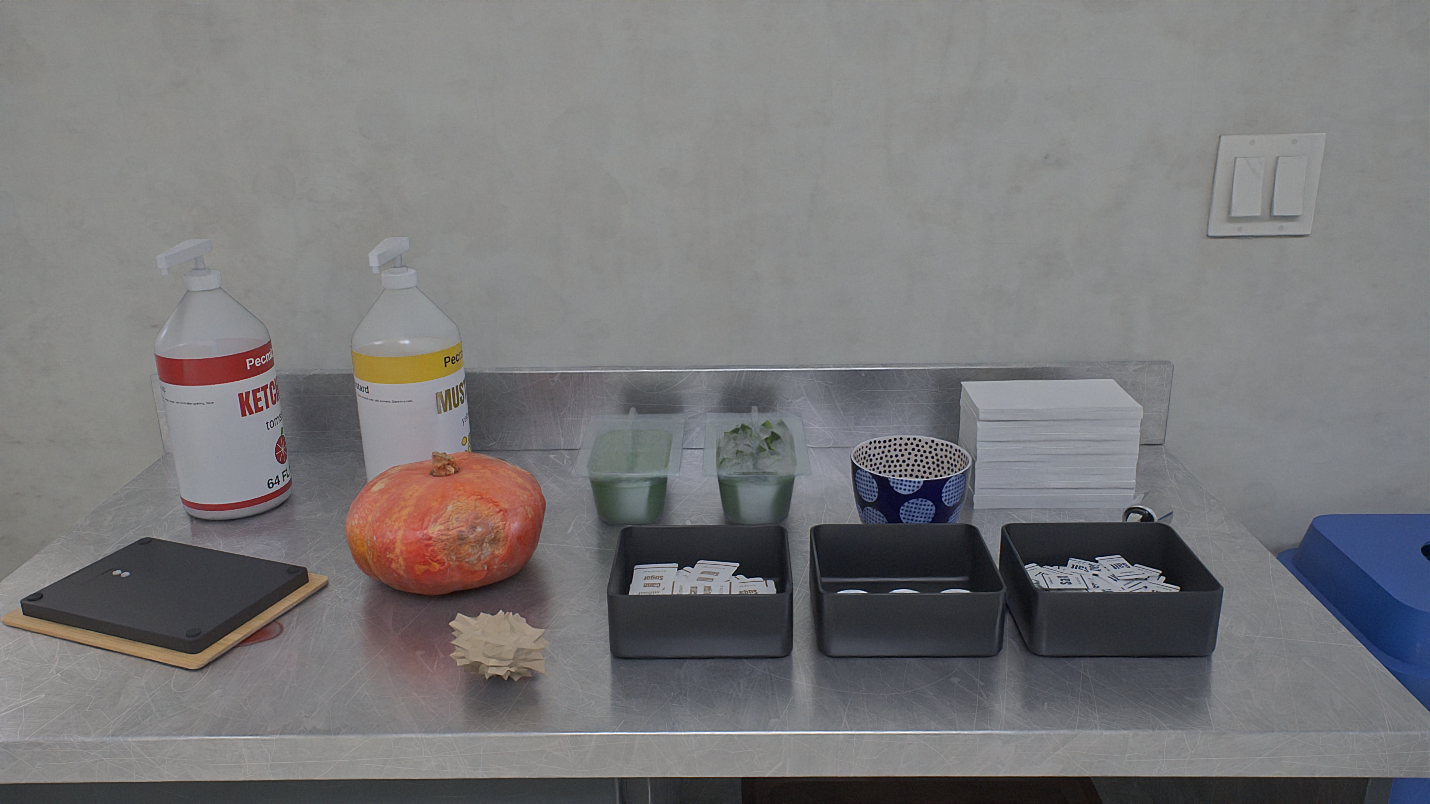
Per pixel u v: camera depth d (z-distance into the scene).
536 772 0.838
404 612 0.997
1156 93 1.255
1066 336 1.346
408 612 0.997
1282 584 1.024
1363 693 0.863
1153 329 1.342
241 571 1.036
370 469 1.176
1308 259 1.313
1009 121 1.266
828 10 1.231
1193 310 1.334
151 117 1.277
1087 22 1.232
